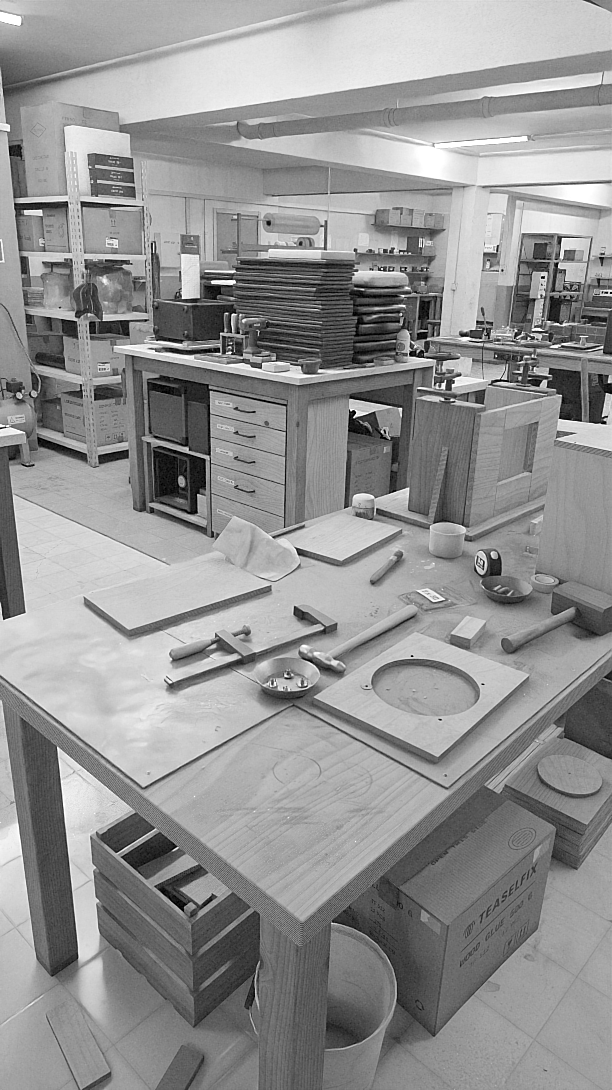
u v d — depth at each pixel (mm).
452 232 9636
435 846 1618
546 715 1225
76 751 1115
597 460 1564
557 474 1638
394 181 10032
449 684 1282
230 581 1621
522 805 2030
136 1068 1458
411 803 1005
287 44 4158
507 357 5994
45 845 1522
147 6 4027
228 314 3860
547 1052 1510
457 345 6337
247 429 3729
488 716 1192
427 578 1705
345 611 1534
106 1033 1521
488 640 1434
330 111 6792
